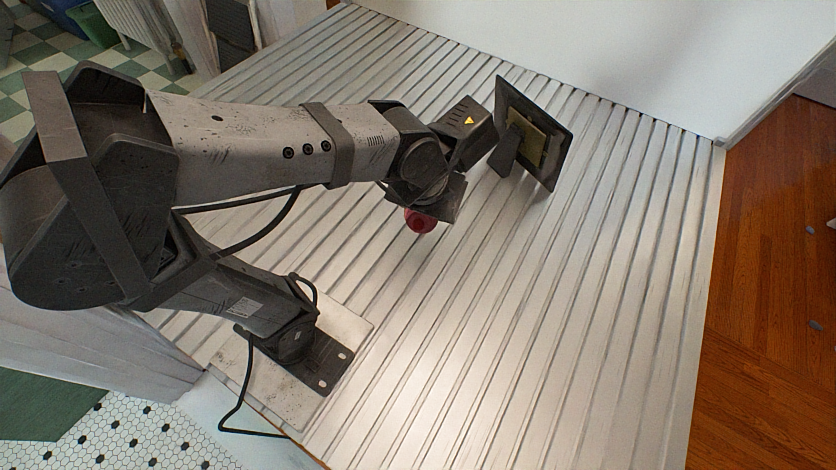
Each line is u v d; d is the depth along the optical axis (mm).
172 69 2313
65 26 2470
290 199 307
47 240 168
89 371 900
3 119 2024
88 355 863
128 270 208
